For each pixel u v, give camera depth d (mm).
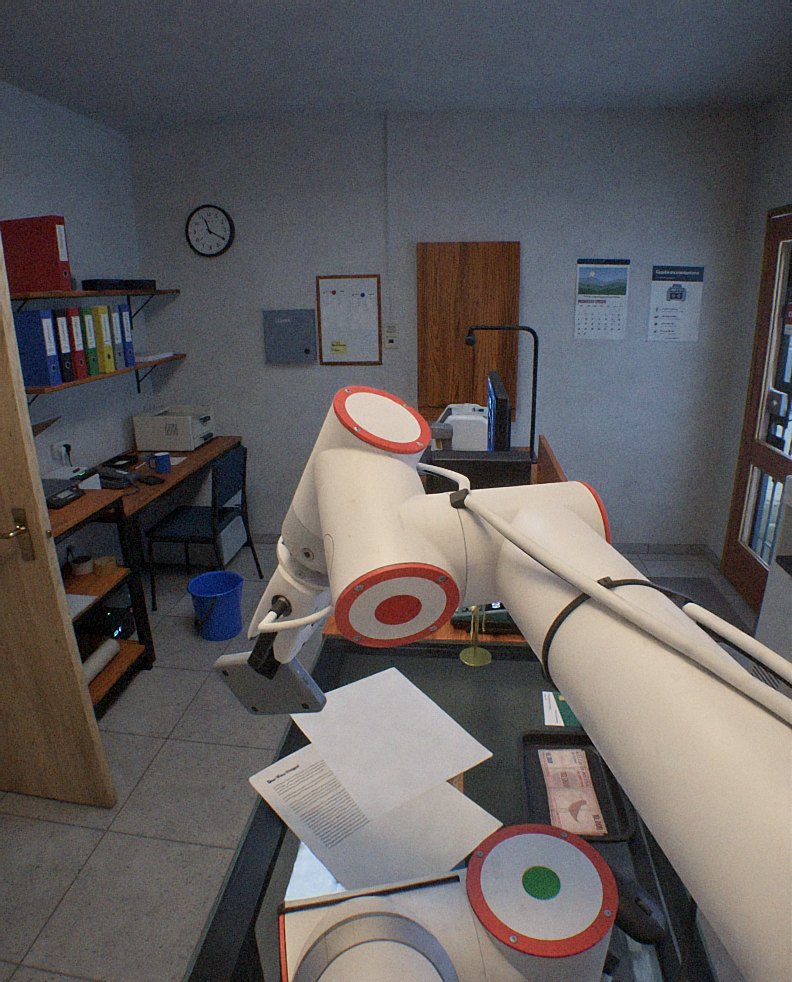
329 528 396
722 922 178
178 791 1966
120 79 2451
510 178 3185
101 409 3236
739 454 3244
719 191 3073
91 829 1796
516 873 439
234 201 3383
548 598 318
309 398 3700
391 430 443
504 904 414
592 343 3409
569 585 312
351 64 2440
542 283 3339
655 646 254
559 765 832
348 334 3541
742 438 3207
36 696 1758
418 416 477
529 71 2528
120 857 1701
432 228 3315
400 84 2707
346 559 364
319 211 3352
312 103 2959
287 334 3518
